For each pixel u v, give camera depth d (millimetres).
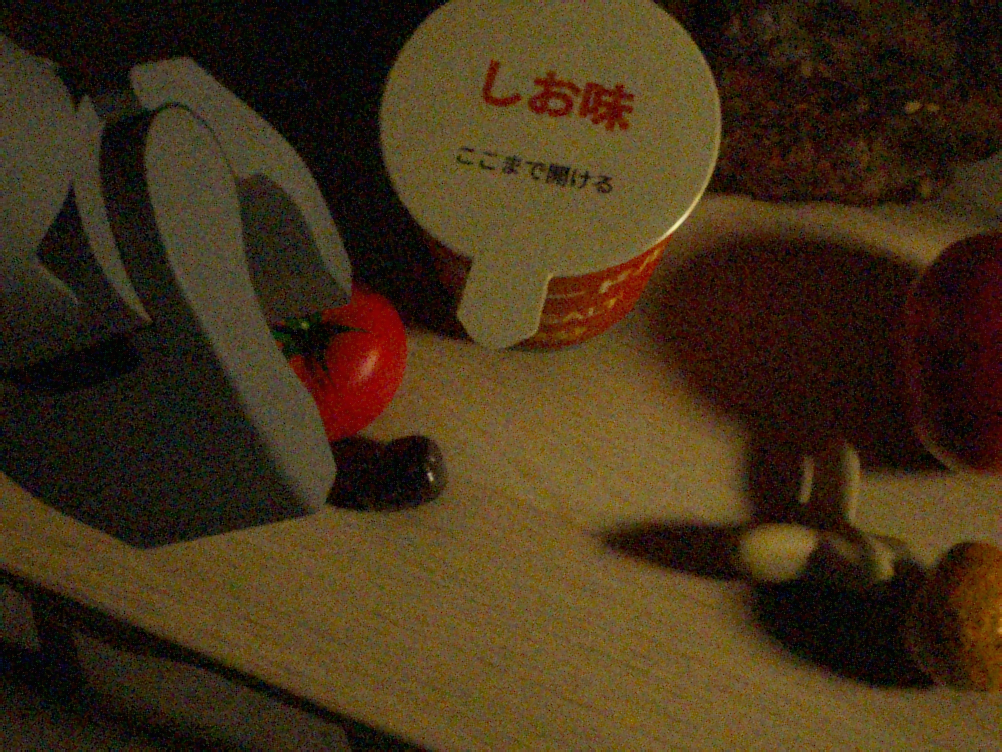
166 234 533
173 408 560
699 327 739
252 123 584
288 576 713
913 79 726
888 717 694
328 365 688
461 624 706
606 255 636
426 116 651
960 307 668
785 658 701
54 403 567
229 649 705
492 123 650
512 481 722
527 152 647
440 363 737
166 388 556
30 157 507
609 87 653
